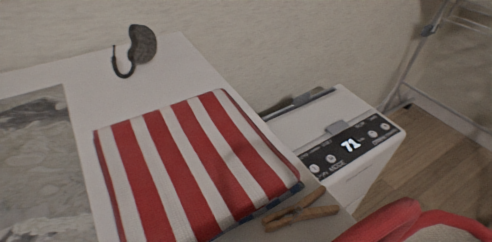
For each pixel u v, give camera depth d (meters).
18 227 0.235
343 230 0.242
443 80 1.386
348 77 1.029
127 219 0.215
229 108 0.311
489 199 1.124
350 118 0.685
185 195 0.233
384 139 0.647
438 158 1.270
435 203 1.101
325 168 0.581
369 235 0.084
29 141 0.303
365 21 0.858
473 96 1.300
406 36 1.084
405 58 1.216
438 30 1.222
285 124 0.662
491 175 1.211
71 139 0.307
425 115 1.485
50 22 0.403
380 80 1.216
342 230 0.242
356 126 0.676
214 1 0.528
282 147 0.309
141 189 0.236
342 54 0.905
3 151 0.292
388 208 0.091
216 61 0.626
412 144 1.328
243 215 0.219
